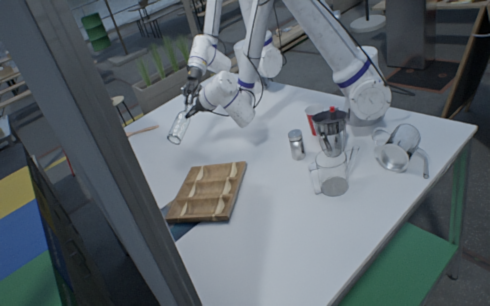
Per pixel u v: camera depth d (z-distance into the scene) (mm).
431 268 1568
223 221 1315
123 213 548
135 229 508
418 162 1275
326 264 1032
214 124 2016
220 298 1041
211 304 1033
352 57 1275
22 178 1545
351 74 1277
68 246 1593
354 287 1599
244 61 1501
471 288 1689
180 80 4496
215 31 1914
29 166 1809
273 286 1022
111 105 443
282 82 4398
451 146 1295
